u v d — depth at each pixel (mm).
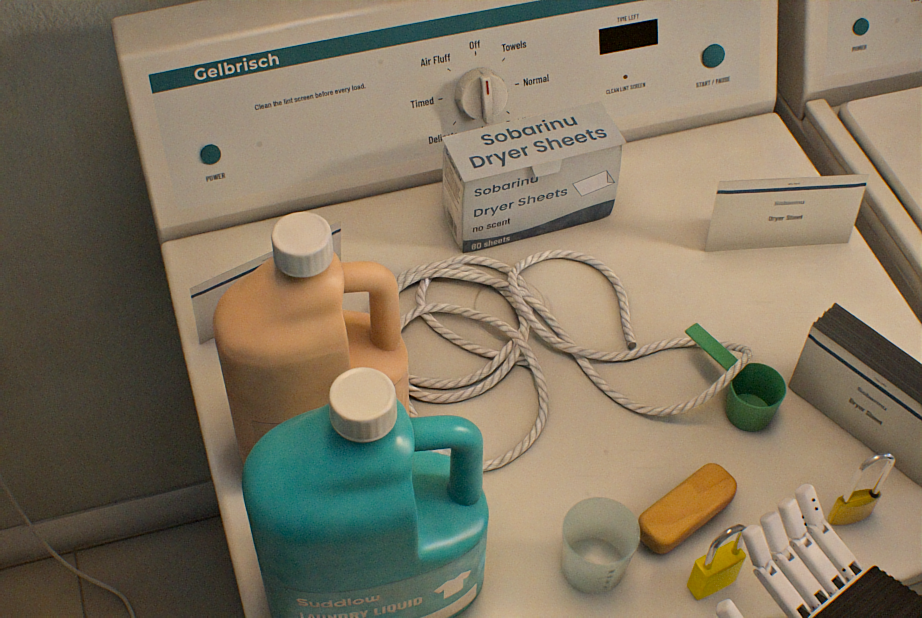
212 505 2064
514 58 1255
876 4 1347
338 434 812
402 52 1218
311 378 945
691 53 1310
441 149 1280
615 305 1195
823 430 1109
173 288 1201
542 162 1167
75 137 1412
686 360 1156
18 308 1591
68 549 2031
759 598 1005
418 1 1203
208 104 1185
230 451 1085
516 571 1018
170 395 1827
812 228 1229
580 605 1000
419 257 1229
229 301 932
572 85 1288
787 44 1387
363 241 1241
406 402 1051
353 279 934
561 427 1107
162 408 1844
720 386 1084
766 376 1108
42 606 1965
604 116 1207
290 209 1267
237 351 920
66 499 1945
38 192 1456
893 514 1055
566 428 1107
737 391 1125
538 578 1014
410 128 1259
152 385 1796
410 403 1112
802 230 1230
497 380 1128
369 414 787
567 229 1256
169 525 2064
